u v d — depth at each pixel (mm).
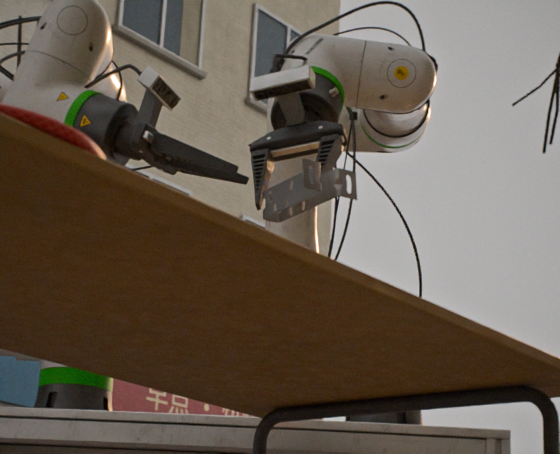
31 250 1306
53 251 1305
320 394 1928
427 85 1957
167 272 1355
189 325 1568
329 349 1649
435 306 1474
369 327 1530
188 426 2214
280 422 2048
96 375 2374
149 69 1810
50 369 2375
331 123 1842
